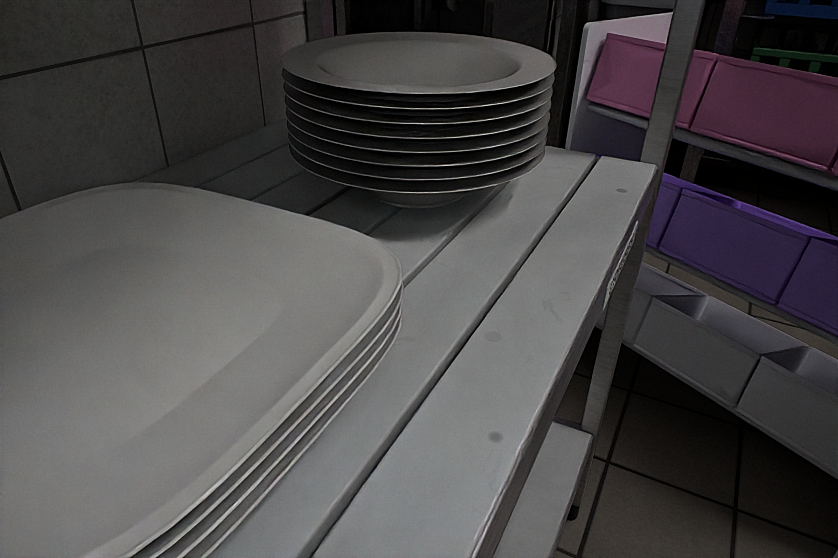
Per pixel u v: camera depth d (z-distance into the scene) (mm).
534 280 431
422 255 459
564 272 441
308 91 451
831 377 1045
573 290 421
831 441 858
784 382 902
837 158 742
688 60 575
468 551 250
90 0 498
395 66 570
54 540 198
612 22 989
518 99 438
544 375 344
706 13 1895
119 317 321
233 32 646
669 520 955
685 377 1022
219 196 420
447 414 316
